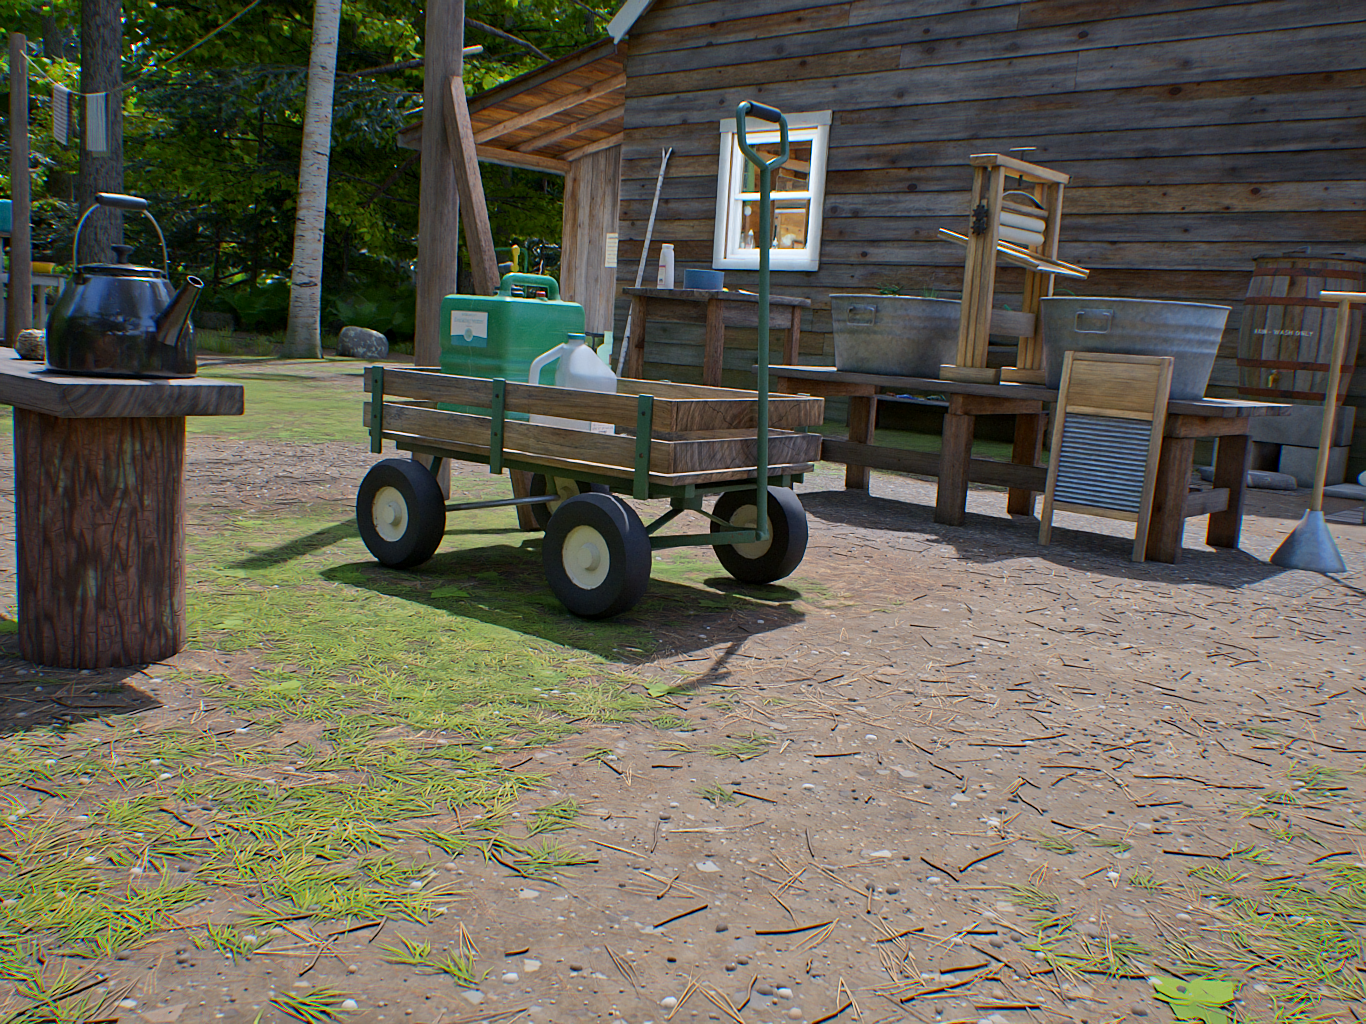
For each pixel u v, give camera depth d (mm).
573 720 1813
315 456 4754
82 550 1887
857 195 8324
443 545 3102
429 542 2734
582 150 12316
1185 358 3604
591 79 10369
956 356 3986
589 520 2395
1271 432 6059
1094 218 7238
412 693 1893
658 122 9474
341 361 12807
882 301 4135
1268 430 6068
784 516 2781
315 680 1931
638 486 2360
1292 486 5763
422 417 2746
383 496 2804
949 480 3985
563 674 2044
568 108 11086
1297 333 5935
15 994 1025
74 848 1299
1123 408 3537
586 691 1963
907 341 4151
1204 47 6752
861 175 8291
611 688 1982
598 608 2397
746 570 2857
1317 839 1540
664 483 2354
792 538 2780
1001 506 4551
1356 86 6268
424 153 3690
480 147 11682
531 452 2545
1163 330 3564
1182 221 6900
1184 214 6891
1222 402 3660
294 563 2783
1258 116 6588
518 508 3428
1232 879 1406
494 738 1719
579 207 12504
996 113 7602
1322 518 3596
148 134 17887
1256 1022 1099
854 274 8385
